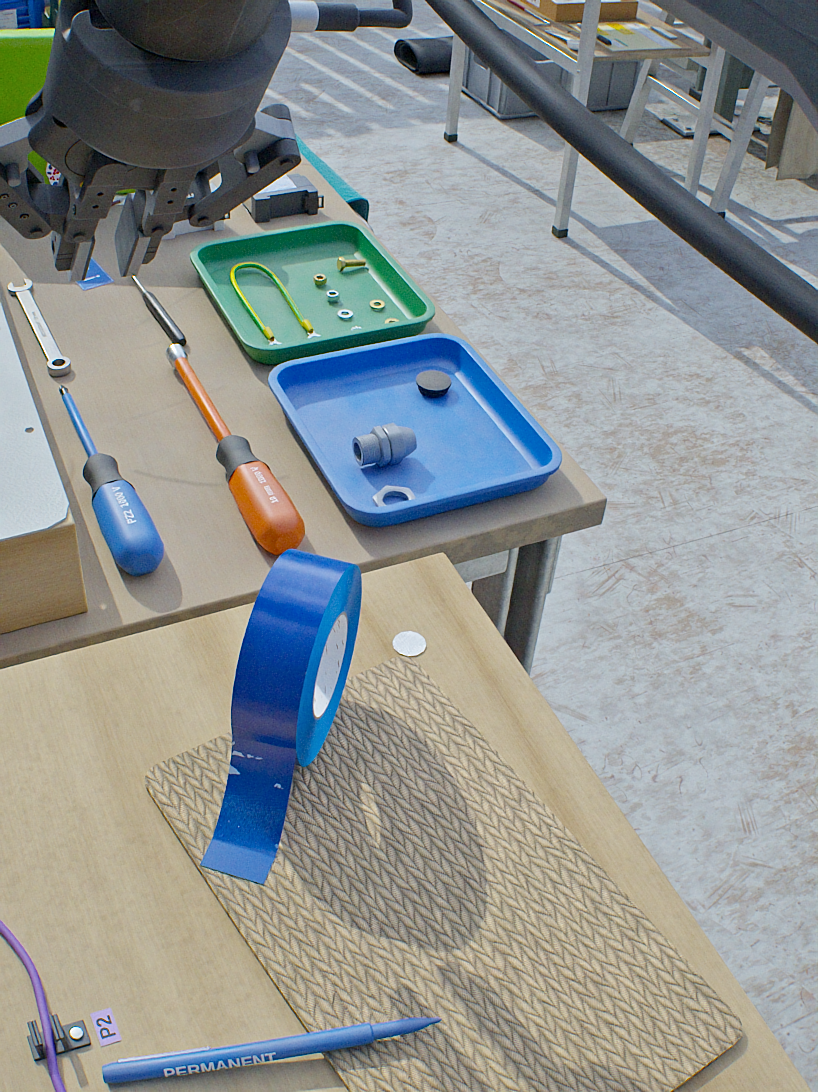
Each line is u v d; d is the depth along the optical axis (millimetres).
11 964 487
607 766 1597
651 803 1554
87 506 771
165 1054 458
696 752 1622
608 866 547
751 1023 488
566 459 839
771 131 2787
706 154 3159
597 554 1911
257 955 497
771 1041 481
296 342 887
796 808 1557
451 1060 467
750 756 1621
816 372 2365
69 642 685
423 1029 477
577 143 194
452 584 682
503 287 2515
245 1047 457
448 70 3452
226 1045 469
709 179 3032
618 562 1900
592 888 533
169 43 337
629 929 517
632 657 1749
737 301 2553
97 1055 460
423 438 842
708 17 176
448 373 904
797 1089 464
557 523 804
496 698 621
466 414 867
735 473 2093
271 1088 456
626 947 510
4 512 655
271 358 891
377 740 590
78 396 860
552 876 537
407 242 2636
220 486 794
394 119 3168
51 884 519
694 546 1940
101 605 706
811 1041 1298
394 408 866
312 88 3312
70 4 351
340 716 600
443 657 640
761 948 1394
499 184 2897
